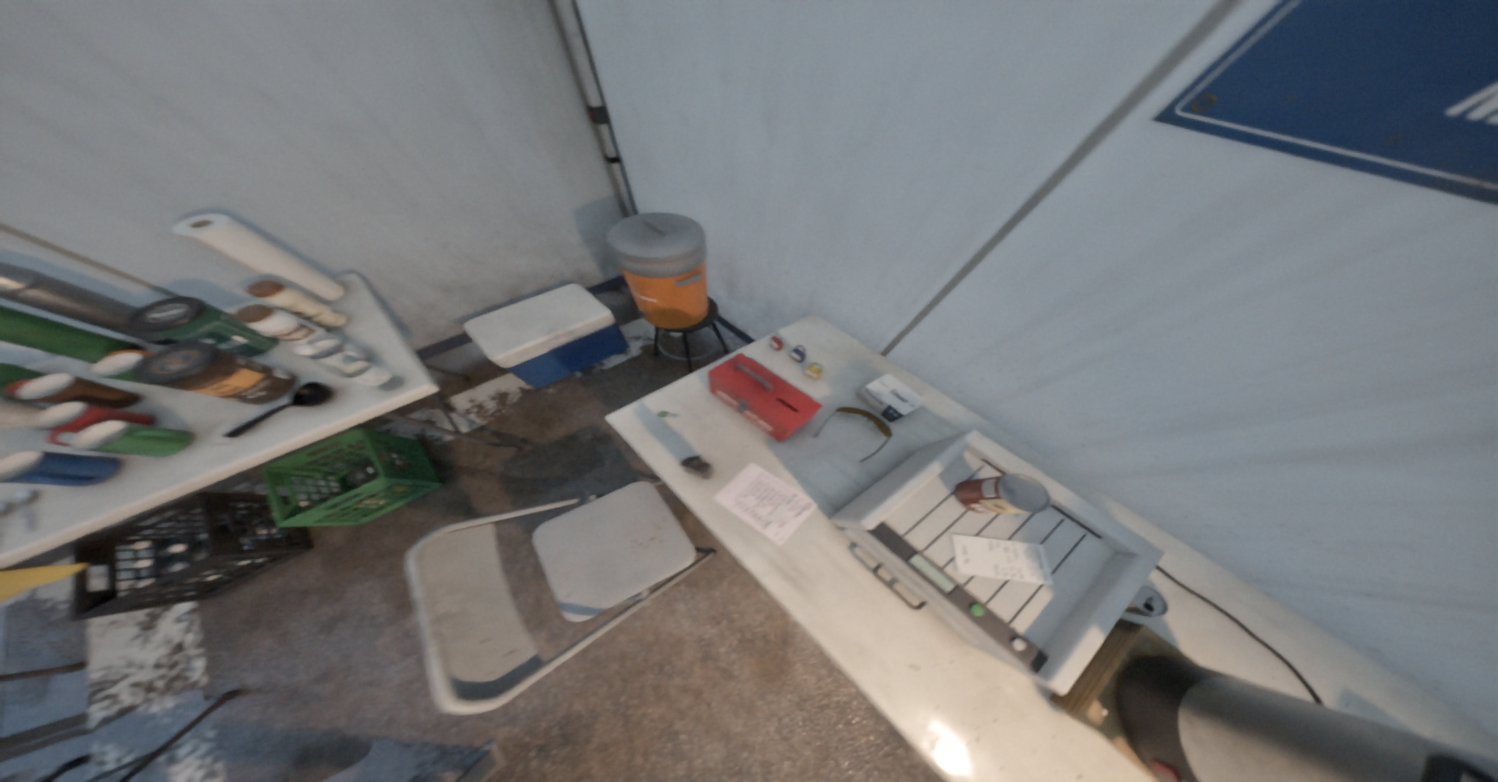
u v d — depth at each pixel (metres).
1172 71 0.377
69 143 0.726
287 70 0.800
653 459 0.776
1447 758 0.292
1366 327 0.402
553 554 0.917
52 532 0.669
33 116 0.683
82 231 0.824
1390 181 0.335
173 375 0.697
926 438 0.819
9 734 0.997
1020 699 0.558
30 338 0.773
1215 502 0.659
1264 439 0.539
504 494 1.408
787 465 0.775
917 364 0.975
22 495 0.702
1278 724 0.389
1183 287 0.490
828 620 0.613
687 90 0.874
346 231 1.095
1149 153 0.426
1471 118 0.289
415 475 1.325
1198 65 0.364
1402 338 0.390
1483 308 0.345
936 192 0.632
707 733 1.026
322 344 0.865
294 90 0.827
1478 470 0.416
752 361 0.780
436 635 0.578
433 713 1.039
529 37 0.972
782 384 0.746
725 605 1.208
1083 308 0.591
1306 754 0.359
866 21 0.528
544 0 0.931
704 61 0.780
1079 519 0.564
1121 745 0.490
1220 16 0.338
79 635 1.126
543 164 1.252
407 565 0.629
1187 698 0.456
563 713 1.044
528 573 1.251
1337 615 0.648
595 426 1.590
